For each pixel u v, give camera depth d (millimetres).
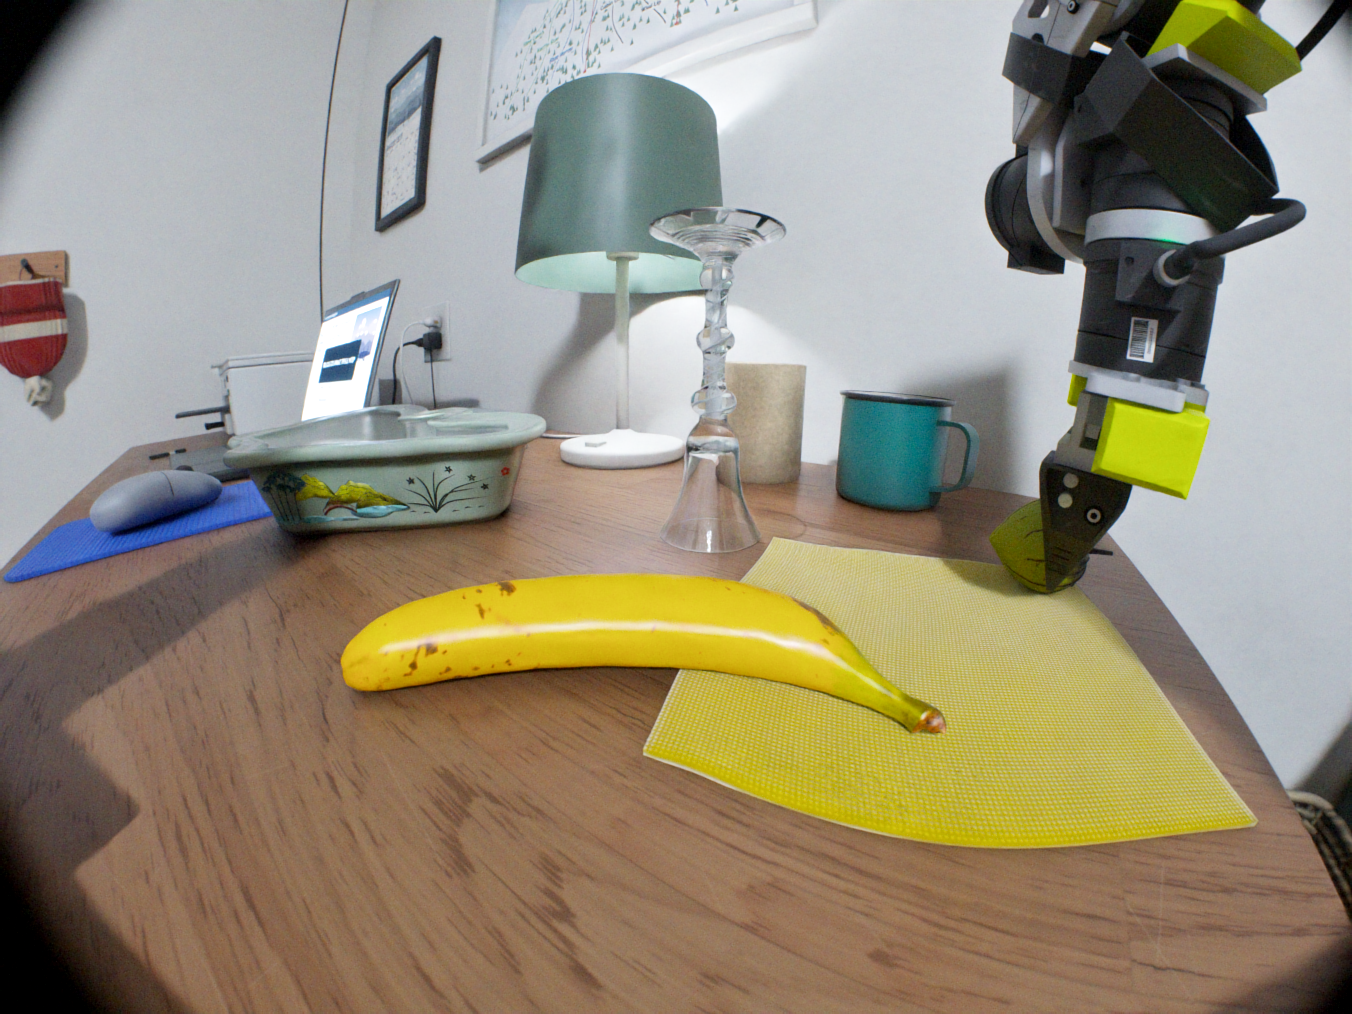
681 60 439
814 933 64
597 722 119
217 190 717
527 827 84
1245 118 81
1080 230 148
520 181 646
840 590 198
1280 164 184
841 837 85
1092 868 66
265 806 72
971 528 285
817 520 296
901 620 173
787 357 489
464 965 53
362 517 237
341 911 56
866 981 54
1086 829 74
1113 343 132
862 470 320
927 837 81
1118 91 93
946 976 53
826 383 473
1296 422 232
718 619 132
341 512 231
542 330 685
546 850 79
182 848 53
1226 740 87
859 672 120
